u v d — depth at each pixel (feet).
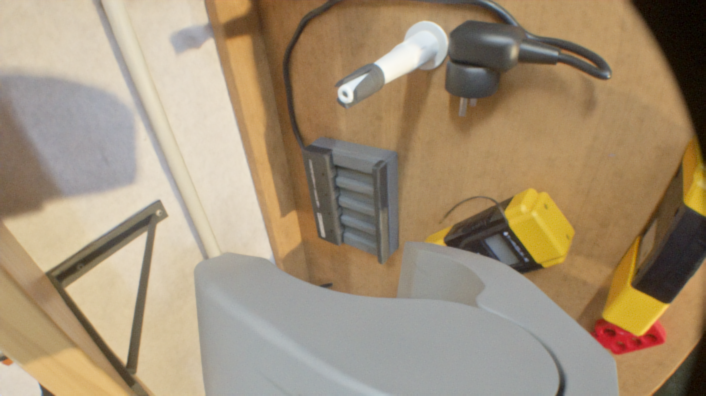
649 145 0.650
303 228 1.784
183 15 1.044
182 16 1.043
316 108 1.255
